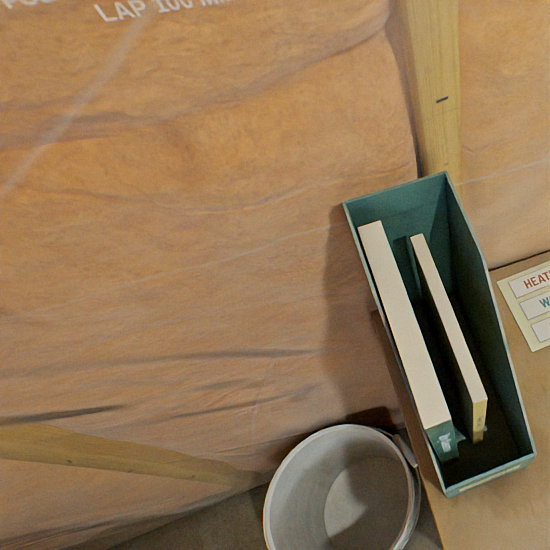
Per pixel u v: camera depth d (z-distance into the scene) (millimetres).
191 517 1376
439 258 583
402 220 490
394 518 1357
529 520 572
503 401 576
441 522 572
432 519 1358
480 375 637
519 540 564
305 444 1089
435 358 648
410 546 1334
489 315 472
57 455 767
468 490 583
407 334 395
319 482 1294
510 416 562
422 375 381
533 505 578
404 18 359
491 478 551
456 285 635
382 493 1382
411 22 353
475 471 590
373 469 1407
